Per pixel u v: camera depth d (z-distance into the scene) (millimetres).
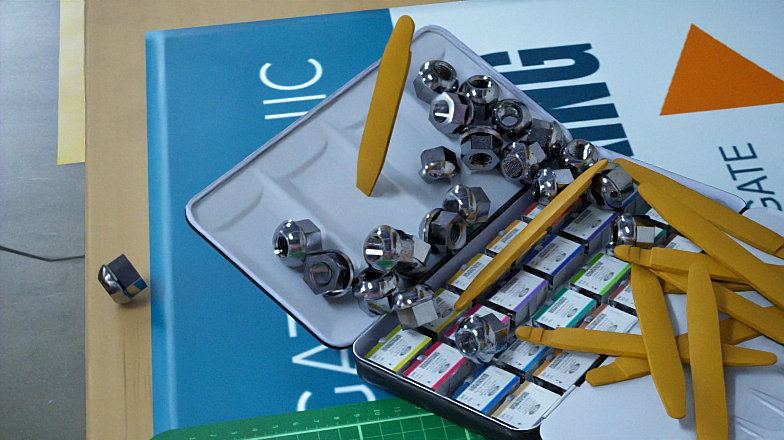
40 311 2392
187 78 1149
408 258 918
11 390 2272
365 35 1180
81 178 2626
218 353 939
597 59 1146
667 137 1076
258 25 1196
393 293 927
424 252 942
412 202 986
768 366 889
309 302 930
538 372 895
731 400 871
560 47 1159
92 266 1002
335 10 1208
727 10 1186
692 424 858
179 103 1126
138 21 1208
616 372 883
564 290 945
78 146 2690
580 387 877
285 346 942
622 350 888
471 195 969
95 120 1117
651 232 953
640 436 852
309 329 913
